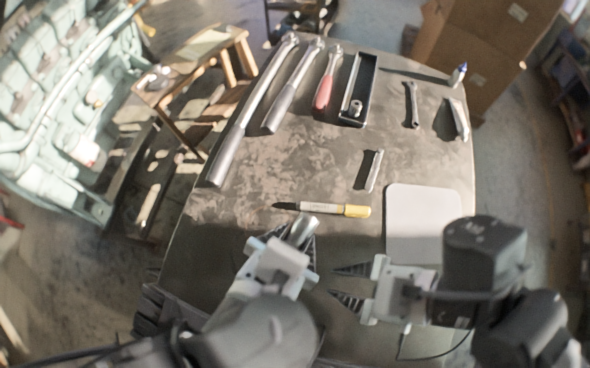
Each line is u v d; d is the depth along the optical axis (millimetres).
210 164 438
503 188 1380
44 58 303
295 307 134
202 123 955
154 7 2548
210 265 365
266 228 393
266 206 408
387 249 379
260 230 392
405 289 160
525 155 1518
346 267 277
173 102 1032
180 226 389
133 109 1608
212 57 760
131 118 1568
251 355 96
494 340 92
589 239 962
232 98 1010
